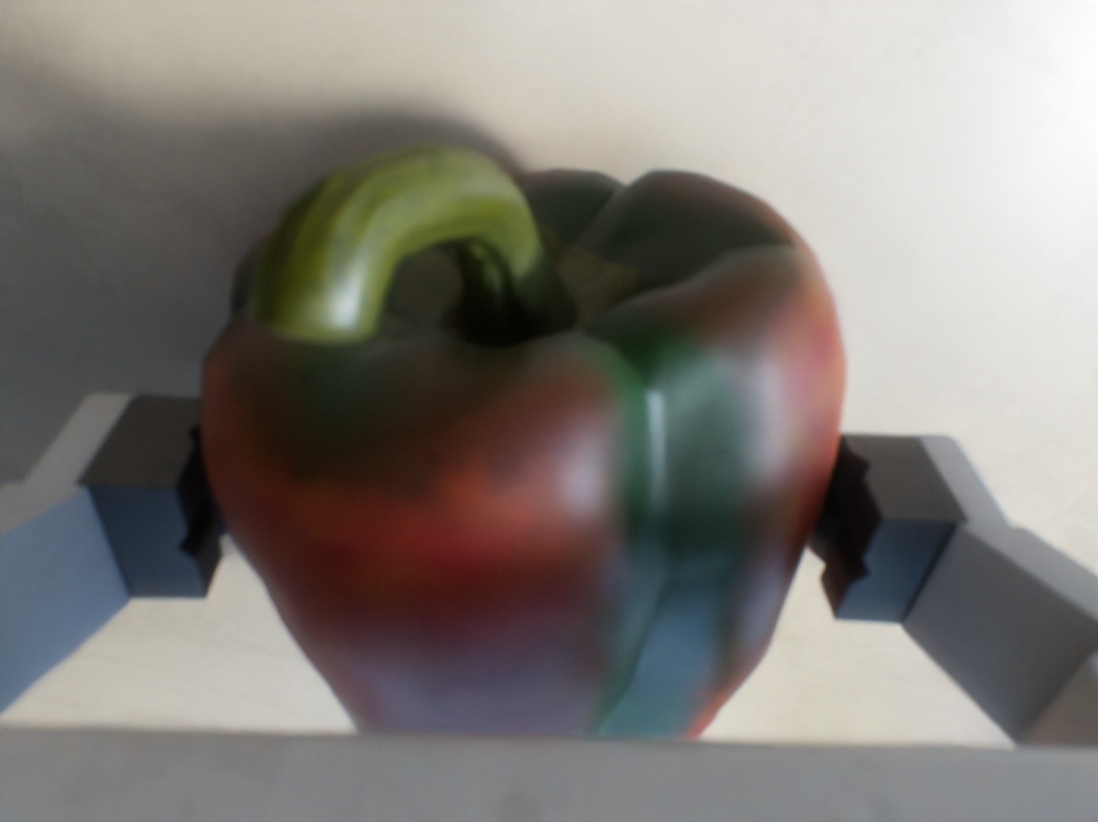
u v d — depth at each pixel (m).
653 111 0.124
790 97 0.125
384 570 0.070
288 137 0.120
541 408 0.068
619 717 0.107
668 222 0.097
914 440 0.097
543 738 0.055
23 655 0.080
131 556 0.086
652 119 0.124
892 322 0.148
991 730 0.216
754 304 0.079
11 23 0.108
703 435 0.079
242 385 0.074
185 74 0.114
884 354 0.151
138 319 0.131
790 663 0.193
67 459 0.082
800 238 0.093
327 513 0.069
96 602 0.086
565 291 0.094
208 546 0.091
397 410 0.069
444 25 0.114
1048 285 0.147
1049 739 0.075
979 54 0.125
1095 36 0.125
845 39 0.121
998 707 0.088
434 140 0.122
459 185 0.063
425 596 0.071
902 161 0.132
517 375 0.070
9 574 0.075
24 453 0.142
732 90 0.123
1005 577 0.083
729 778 0.052
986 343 0.152
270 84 0.116
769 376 0.079
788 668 0.194
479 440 0.067
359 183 0.056
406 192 0.058
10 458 0.142
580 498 0.070
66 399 0.137
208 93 0.115
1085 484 0.174
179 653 0.170
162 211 0.123
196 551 0.088
